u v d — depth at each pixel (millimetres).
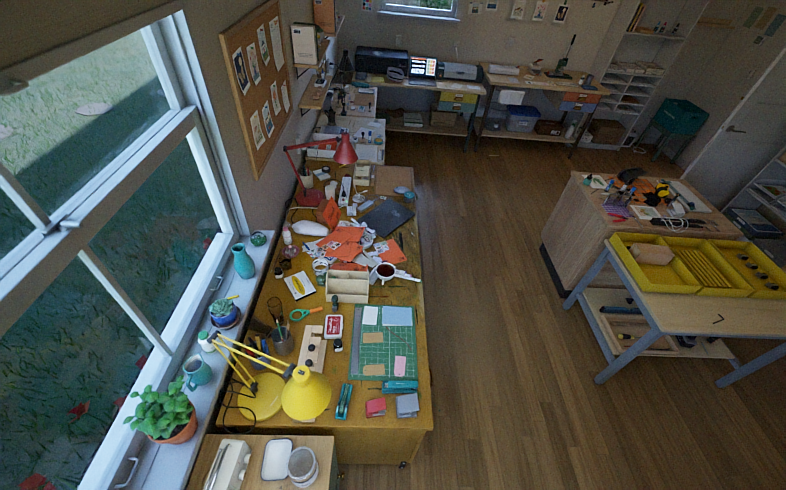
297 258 1804
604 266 2457
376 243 1935
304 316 1546
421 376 1402
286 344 1363
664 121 4436
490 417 2034
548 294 2764
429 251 2997
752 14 3780
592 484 1832
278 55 1789
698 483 1881
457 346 2353
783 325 1811
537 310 2637
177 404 861
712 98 4185
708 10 3856
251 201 1552
